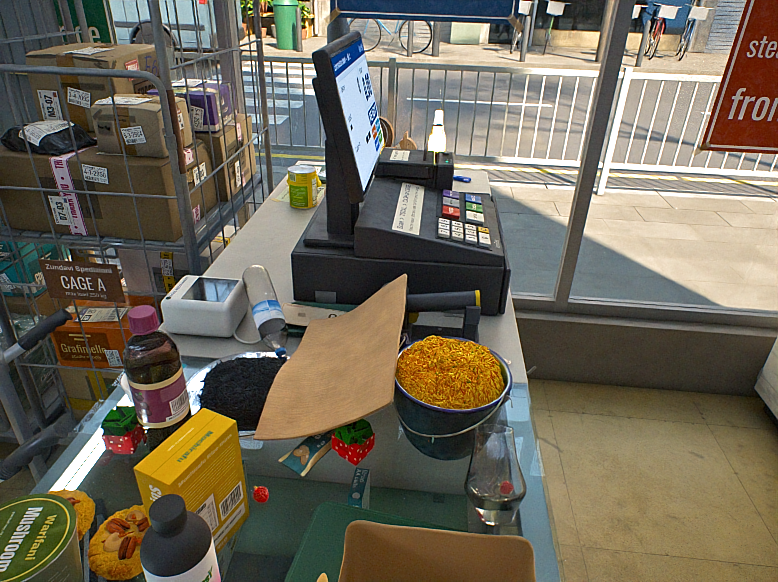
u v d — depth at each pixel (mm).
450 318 1043
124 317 1621
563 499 1790
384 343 771
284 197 1580
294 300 1083
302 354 887
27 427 1259
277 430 736
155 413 669
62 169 1321
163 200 1334
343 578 343
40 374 1834
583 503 1778
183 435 555
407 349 737
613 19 1717
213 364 891
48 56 1431
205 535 427
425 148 1233
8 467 868
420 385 673
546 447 1988
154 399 659
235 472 598
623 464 1929
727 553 1638
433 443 696
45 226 1407
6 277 1866
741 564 1608
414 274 1022
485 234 1040
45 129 1349
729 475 1900
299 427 730
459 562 367
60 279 1377
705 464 1941
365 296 1056
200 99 1509
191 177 1442
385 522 644
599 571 1574
